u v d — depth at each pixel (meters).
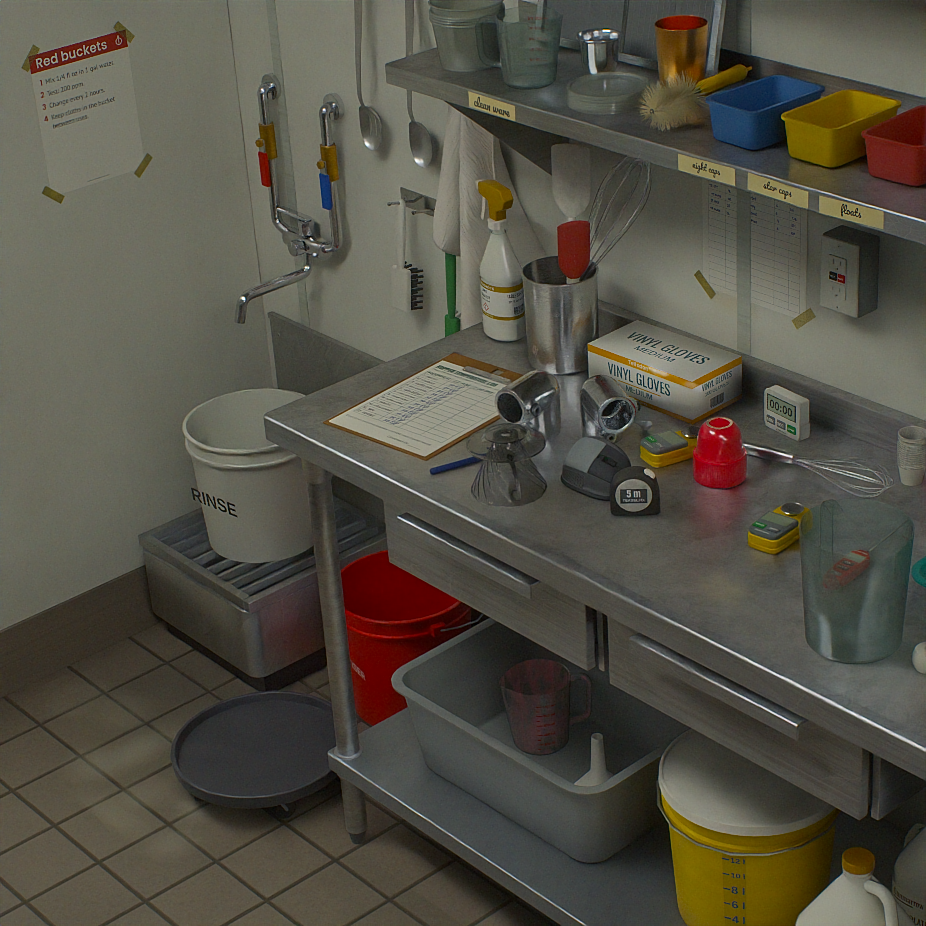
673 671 2.794
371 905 3.641
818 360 3.231
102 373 4.212
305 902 3.660
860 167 2.759
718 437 3.048
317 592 4.209
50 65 3.905
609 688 3.687
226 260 4.330
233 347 4.417
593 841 3.355
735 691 2.714
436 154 3.785
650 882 3.340
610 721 3.707
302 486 4.188
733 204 3.249
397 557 3.292
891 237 3.028
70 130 3.979
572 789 3.275
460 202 3.666
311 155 4.094
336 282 4.188
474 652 3.703
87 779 4.026
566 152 3.396
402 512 3.233
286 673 4.253
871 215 2.642
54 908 3.690
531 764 3.340
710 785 3.127
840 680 2.619
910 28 2.867
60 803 3.963
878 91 2.944
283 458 4.121
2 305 4.004
